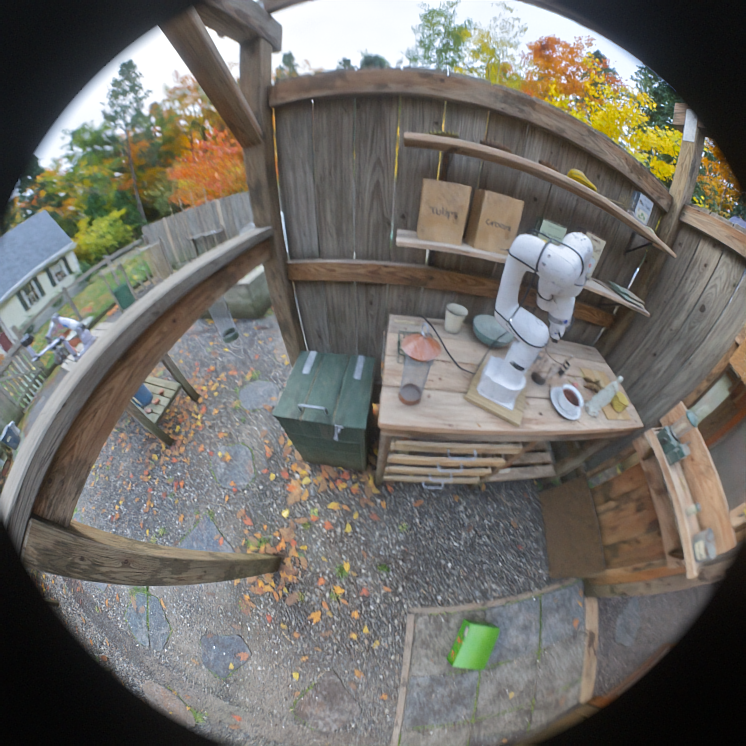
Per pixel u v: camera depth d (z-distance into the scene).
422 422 0.613
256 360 1.958
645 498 0.518
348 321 1.095
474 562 0.912
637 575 0.338
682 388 0.396
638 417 0.594
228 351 2.029
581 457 0.913
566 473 1.111
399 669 0.484
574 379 0.752
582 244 0.302
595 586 0.552
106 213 8.499
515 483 1.238
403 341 0.528
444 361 0.789
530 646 0.457
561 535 0.845
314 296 1.003
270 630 0.587
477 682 0.362
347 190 0.654
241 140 0.419
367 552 0.974
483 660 0.425
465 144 0.383
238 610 0.628
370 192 0.655
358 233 0.775
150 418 1.126
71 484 0.112
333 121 0.463
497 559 0.904
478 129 0.434
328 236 0.791
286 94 0.353
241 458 1.290
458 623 0.659
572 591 0.635
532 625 0.557
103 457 0.994
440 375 0.741
